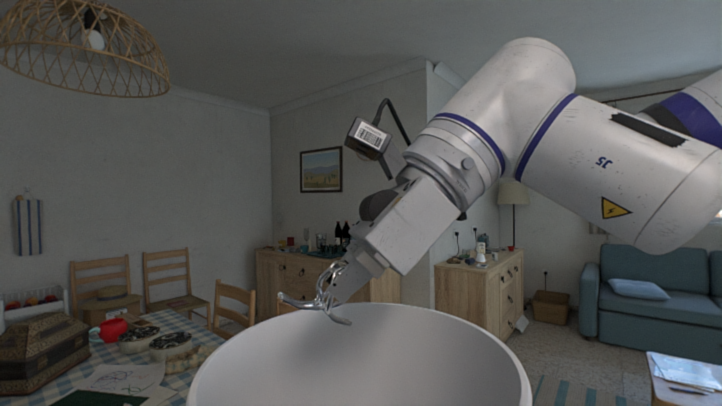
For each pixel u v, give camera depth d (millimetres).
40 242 2192
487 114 299
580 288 2818
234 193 3470
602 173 254
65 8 925
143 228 2782
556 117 276
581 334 2963
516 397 267
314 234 3377
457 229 2969
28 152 2212
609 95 3303
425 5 1796
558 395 2048
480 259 2623
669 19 1949
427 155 300
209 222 3250
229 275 3419
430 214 265
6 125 2125
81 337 1160
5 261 2120
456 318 388
